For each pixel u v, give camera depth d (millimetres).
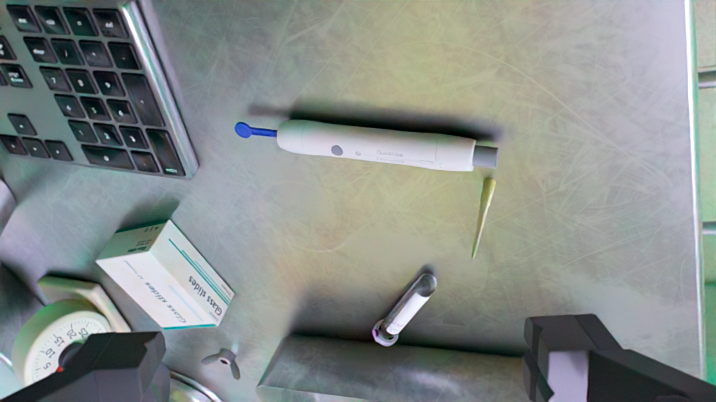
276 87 344
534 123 310
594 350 124
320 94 338
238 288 497
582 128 304
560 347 126
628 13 260
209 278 484
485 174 342
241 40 329
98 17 331
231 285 497
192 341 585
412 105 325
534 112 306
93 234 507
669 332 383
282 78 338
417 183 361
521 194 344
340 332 496
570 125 305
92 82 368
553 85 293
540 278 385
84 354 128
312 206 403
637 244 343
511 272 389
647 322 383
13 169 478
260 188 406
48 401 115
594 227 344
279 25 316
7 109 411
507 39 284
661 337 388
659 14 256
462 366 447
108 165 417
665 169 305
